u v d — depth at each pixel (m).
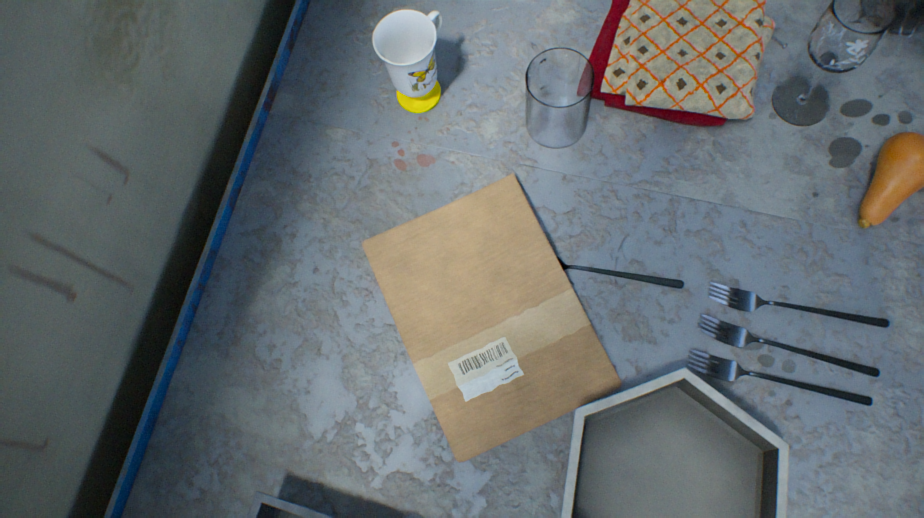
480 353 0.919
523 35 1.052
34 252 0.747
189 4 0.910
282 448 0.911
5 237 0.705
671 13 0.969
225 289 0.978
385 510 0.879
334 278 0.970
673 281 0.924
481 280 0.938
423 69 0.931
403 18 0.931
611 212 0.964
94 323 0.867
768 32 0.986
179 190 0.980
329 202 1.002
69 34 0.728
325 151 1.025
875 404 0.867
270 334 0.955
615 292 0.932
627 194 0.969
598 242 0.953
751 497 0.843
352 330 0.947
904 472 0.843
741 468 0.853
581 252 0.951
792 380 0.873
